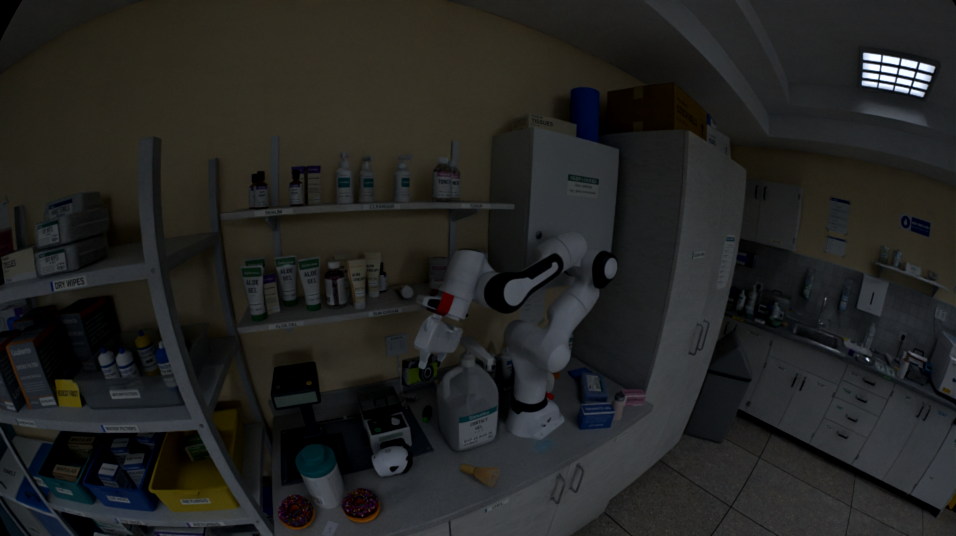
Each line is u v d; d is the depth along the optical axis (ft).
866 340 4.297
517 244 3.567
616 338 4.386
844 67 2.571
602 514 4.743
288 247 2.906
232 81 2.106
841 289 5.261
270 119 2.457
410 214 3.521
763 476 4.676
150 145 0.985
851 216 4.781
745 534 3.437
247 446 2.542
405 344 3.862
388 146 3.180
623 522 4.489
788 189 5.922
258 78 2.247
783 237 6.274
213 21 1.719
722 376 5.956
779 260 7.076
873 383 3.381
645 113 3.604
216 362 2.135
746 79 4.379
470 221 3.937
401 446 2.960
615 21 3.053
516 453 3.037
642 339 3.981
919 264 2.790
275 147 2.537
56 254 0.701
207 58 1.855
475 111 3.568
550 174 3.331
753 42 3.029
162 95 1.698
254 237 2.687
